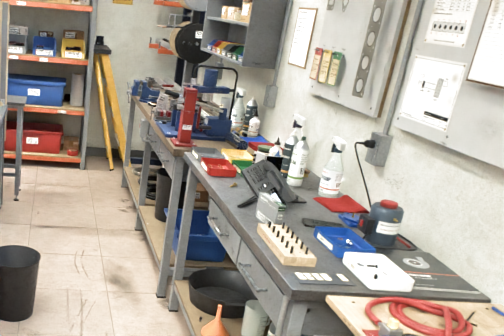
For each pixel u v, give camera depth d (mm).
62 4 5160
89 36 5778
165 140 3279
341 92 2561
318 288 1640
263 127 3580
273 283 1833
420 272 1795
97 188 5236
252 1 3282
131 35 5832
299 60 3092
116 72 5959
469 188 1806
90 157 6212
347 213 2233
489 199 1722
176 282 3169
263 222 2089
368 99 2339
